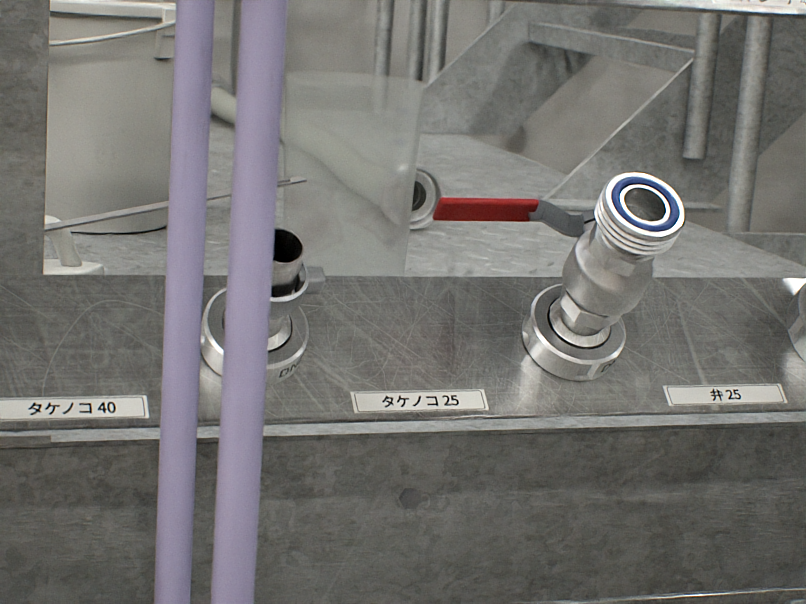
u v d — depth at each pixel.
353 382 1.016
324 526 1.205
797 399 1.101
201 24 0.820
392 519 1.220
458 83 3.078
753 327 1.131
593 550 1.280
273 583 1.203
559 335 1.052
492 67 3.091
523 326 1.072
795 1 1.036
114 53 1.807
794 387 1.107
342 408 1.002
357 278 1.068
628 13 3.151
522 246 1.989
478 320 1.072
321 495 1.198
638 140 2.350
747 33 2.168
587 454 1.259
